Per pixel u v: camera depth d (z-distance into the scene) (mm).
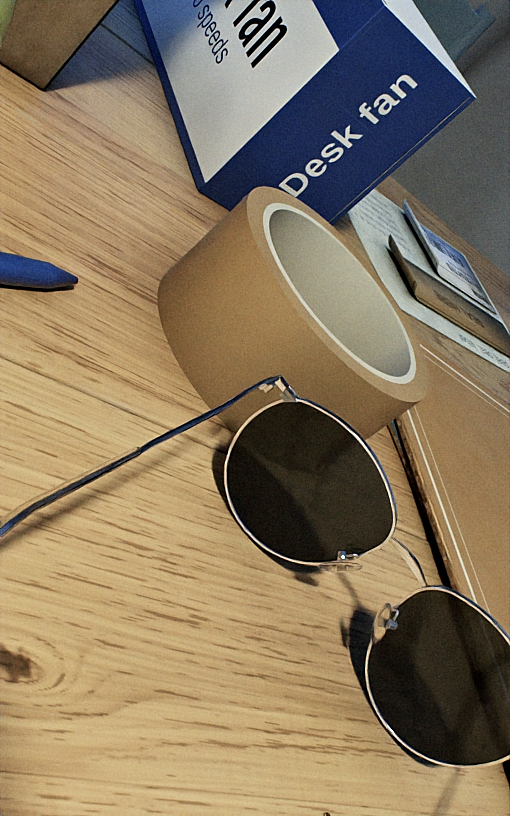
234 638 258
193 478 290
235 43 442
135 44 485
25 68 360
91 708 207
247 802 225
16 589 211
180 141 451
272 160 426
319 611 298
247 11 442
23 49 354
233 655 254
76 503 243
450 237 781
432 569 378
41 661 204
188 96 457
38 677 201
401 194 740
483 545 409
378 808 261
